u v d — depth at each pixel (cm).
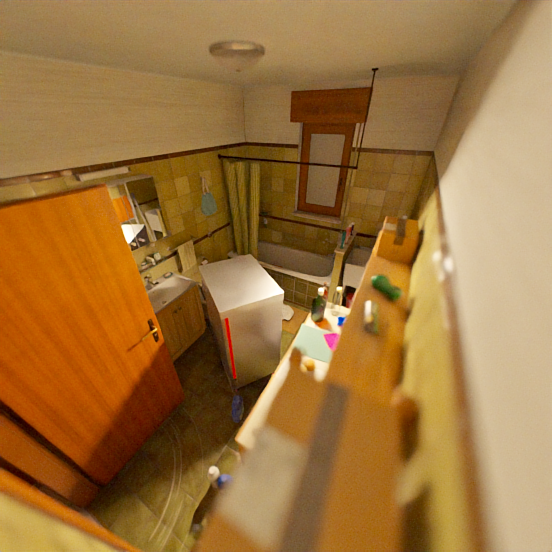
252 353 219.4
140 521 169.5
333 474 36.4
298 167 332.1
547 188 30.5
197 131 268.8
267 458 38.1
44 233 108.9
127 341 163.6
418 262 113.7
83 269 127.1
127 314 157.5
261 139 334.0
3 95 140.7
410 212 287.1
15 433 123.6
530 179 35.4
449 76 218.5
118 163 205.0
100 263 133.6
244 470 36.8
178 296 247.9
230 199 324.1
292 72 210.8
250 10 85.7
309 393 47.0
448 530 27.6
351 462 37.7
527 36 57.7
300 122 293.5
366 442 39.9
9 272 102.6
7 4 80.1
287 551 30.0
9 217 97.8
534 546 18.0
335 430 41.4
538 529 18.1
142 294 163.0
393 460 37.8
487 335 33.9
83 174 181.5
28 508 51.1
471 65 153.7
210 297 206.4
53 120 162.5
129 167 207.5
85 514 172.5
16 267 104.0
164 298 265.6
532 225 31.2
